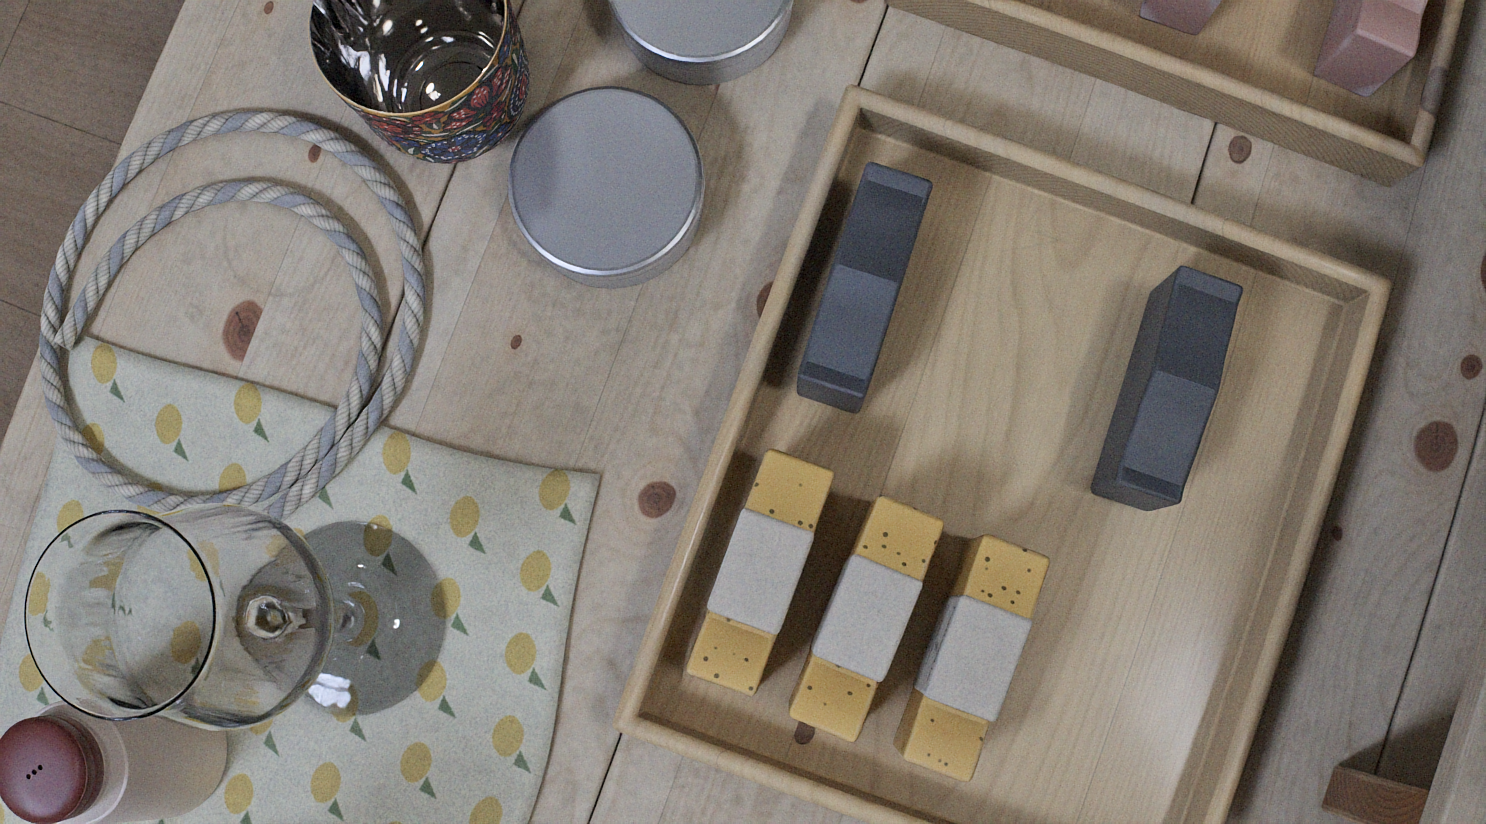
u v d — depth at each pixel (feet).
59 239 4.725
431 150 1.930
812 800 1.842
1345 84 2.023
